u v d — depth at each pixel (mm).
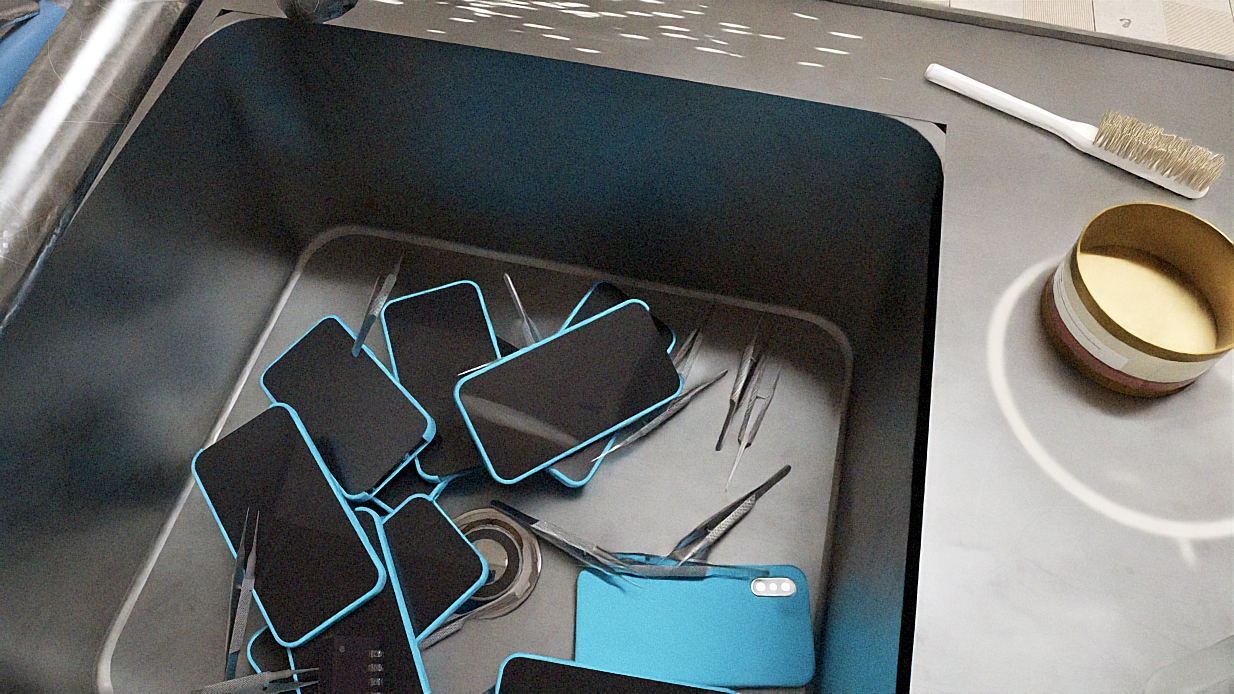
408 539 542
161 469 559
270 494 540
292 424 557
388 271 679
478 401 545
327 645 478
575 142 555
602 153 558
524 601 547
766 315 655
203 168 541
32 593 463
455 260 683
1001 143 463
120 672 525
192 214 539
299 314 659
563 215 624
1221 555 347
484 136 571
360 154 619
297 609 510
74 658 504
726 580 544
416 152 602
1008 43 503
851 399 613
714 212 581
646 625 530
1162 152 431
